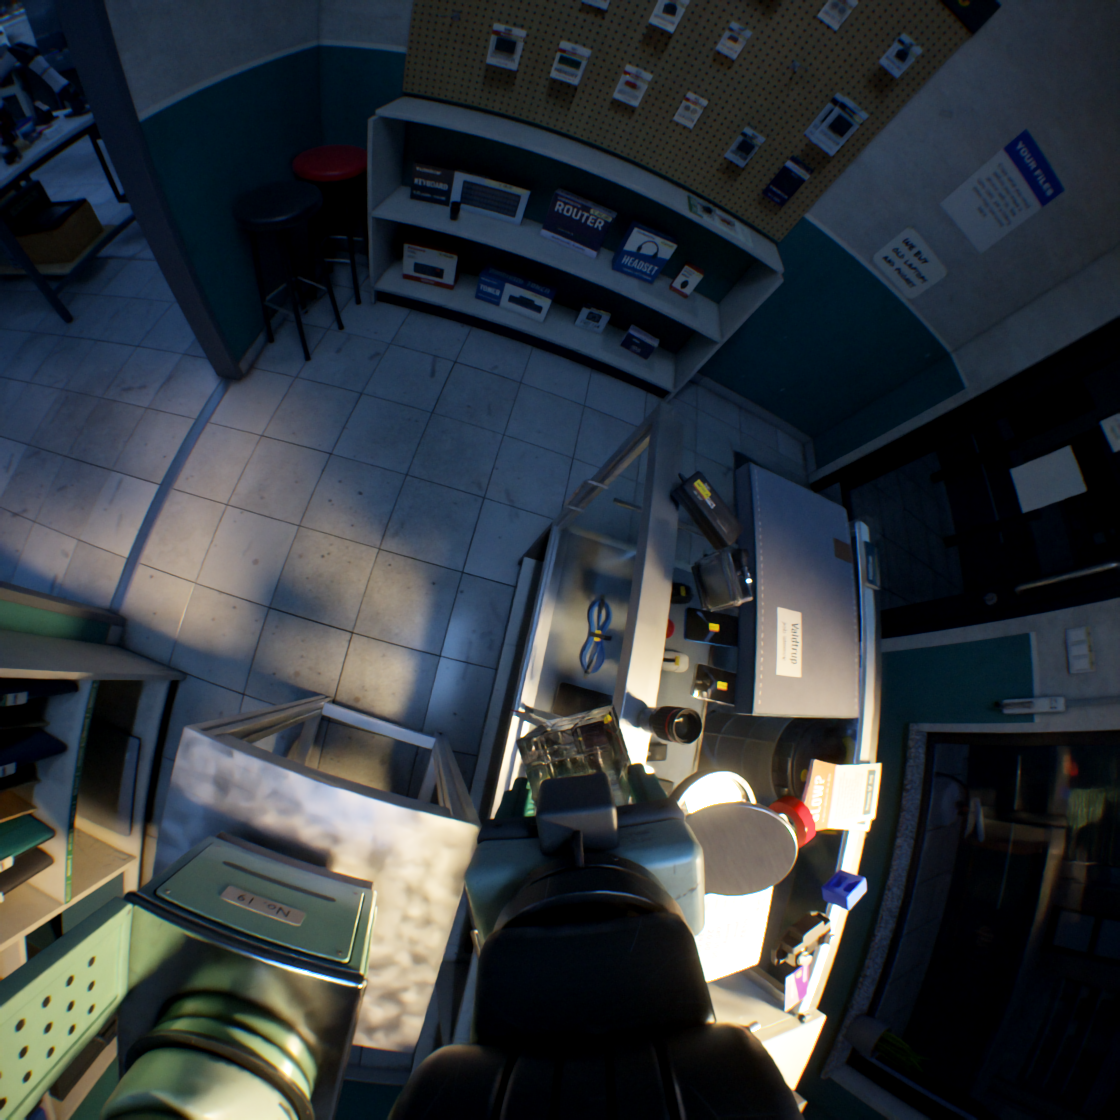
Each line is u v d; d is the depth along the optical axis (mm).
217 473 1190
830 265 1121
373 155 877
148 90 299
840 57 434
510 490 1498
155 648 1004
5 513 850
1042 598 796
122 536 1031
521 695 893
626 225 1241
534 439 1583
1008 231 624
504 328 1630
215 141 565
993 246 707
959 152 508
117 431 1082
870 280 1101
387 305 1550
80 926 116
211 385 1242
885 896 947
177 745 959
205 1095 92
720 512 494
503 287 1477
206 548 1129
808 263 1153
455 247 1371
